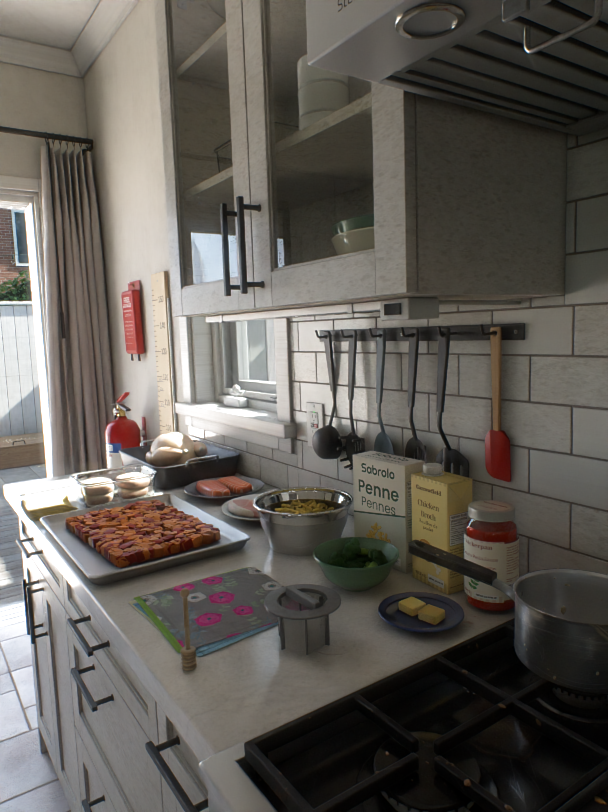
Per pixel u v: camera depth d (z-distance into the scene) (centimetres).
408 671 73.8
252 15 98.7
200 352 214.1
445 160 77.1
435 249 77.3
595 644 67.0
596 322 89.7
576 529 95.5
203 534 126.4
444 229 78.0
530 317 98.9
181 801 72.2
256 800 56.7
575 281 91.9
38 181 282.5
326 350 143.5
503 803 52.9
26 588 161.6
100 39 258.9
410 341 119.4
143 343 253.5
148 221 237.9
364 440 137.1
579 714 71.0
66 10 247.3
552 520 99.0
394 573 109.5
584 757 60.3
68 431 287.0
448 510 98.2
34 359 733.7
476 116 79.7
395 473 108.8
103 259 291.2
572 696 72.5
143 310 251.8
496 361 103.6
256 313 118.5
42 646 179.7
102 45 260.2
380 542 109.6
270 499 132.3
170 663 82.0
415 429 123.9
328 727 68.7
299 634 82.9
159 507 148.9
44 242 275.0
